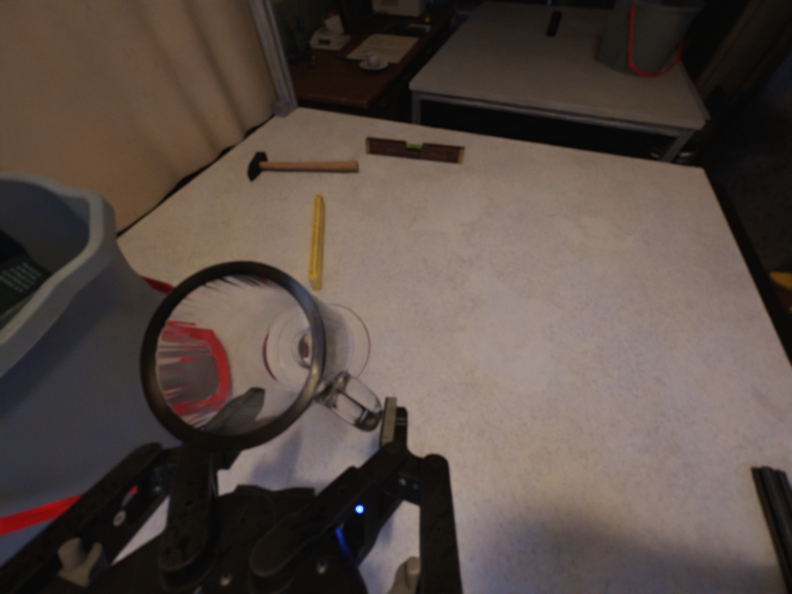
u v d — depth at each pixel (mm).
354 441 377
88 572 94
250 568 83
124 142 585
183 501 104
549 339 459
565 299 503
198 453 130
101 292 236
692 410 396
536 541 318
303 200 668
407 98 2338
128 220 619
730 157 1448
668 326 471
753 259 557
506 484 349
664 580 300
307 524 96
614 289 515
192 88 686
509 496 342
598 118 1353
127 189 603
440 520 103
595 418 391
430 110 2364
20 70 440
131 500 130
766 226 1302
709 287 516
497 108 1464
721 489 344
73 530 99
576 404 402
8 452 195
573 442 374
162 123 643
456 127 2699
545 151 782
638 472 355
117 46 538
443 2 2812
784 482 331
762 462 360
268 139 832
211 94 718
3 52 422
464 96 1466
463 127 2698
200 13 659
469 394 411
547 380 421
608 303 498
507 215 632
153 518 333
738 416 391
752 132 1357
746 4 2076
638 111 1293
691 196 665
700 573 303
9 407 187
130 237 602
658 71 1520
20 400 191
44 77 464
